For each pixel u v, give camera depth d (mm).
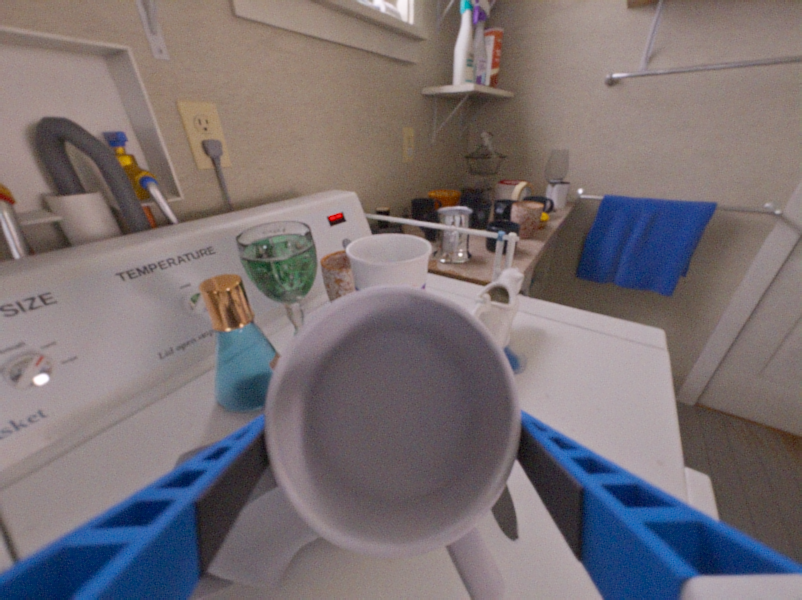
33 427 320
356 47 834
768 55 996
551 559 232
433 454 152
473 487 108
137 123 499
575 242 1507
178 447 318
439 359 166
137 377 384
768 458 1281
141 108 473
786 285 1184
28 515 266
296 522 214
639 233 1277
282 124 728
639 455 303
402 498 138
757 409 1396
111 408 365
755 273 1204
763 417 1396
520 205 1005
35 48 416
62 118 396
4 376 299
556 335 474
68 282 348
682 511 62
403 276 303
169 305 416
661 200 1213
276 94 699
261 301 511
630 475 74
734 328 1307
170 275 420
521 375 400
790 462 1265
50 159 416
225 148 634
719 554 57
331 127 847
